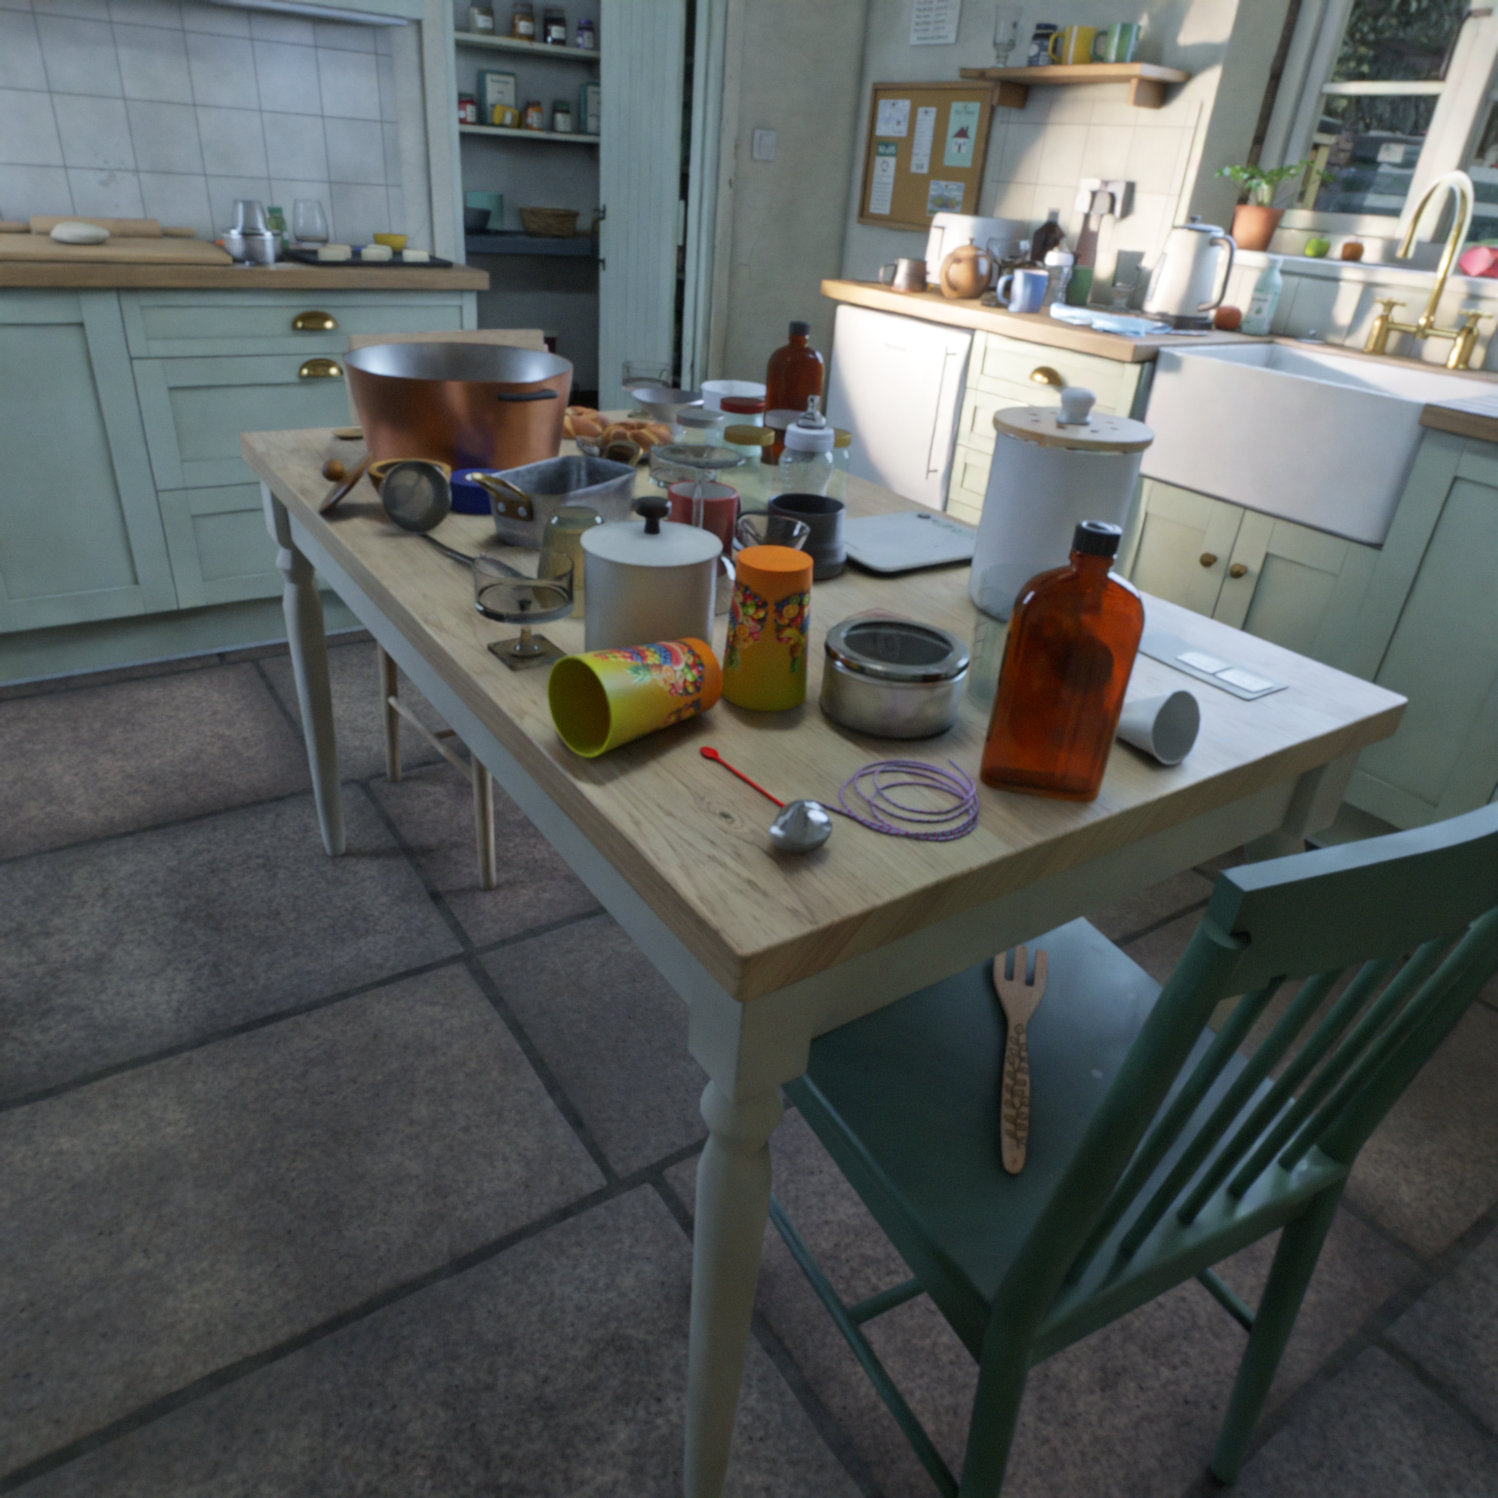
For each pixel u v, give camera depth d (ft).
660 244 12.068
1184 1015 1.880
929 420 9.323
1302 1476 3.711
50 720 7.676
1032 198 10.164
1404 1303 4.342
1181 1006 1.877
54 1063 4.925
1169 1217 2.836
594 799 2.561
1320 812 3.584
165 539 8.093
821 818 2.383
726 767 2.741
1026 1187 2.888
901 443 9.676
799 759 2.806
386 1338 3.908
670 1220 4.435
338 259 8.112
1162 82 8.825
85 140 8.247
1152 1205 2.616
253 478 8.225
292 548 5.525
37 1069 4.887
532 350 5.228
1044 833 2.570
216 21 8.376
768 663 2.980
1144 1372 4.001
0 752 7.252
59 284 6.944
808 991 2.367
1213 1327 4.181
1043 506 3.520
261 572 8.589
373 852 6.546
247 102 8.712
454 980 5.603
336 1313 3.981
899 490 9.831
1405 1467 3.763
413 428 4.536
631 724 2.673
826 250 12.401
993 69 9.475
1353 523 6.609
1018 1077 3.181
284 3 7.897
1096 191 9.455
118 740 7.499
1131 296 9.522
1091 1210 2.214
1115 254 9.564
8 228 7.864
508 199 14.920
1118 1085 2.048
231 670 8.583
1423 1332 4.224
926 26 10.783
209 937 5.760
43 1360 3.752
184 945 5.690
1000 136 10.315
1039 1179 2.914
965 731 3.018
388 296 8.198
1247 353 7.963
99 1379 3.709
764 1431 3.718
